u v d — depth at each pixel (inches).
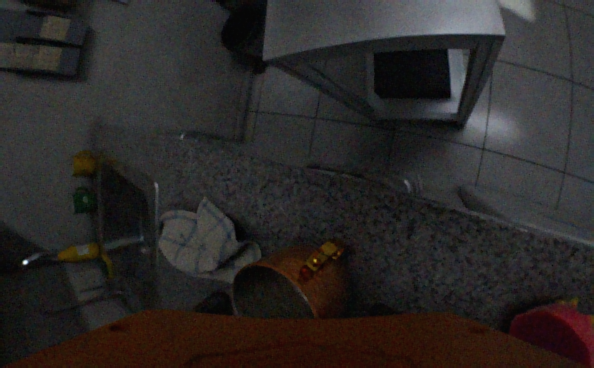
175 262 12.81
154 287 19.79
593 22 17.08
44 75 21.21
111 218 30.48
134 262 29.48
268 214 11.82
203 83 47.12
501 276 6.62
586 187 23.17
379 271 9.12
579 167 23.90
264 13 46.68
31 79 19.58
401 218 8.62
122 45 30.50
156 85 38.53
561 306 4.15
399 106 35.43
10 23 13.22
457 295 7.49
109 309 24.44
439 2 10.43
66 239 29.42
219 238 11.79
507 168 31.60
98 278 29.24
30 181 22.94
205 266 12.29
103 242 29.76
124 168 21.62
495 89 31.46
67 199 29.01
